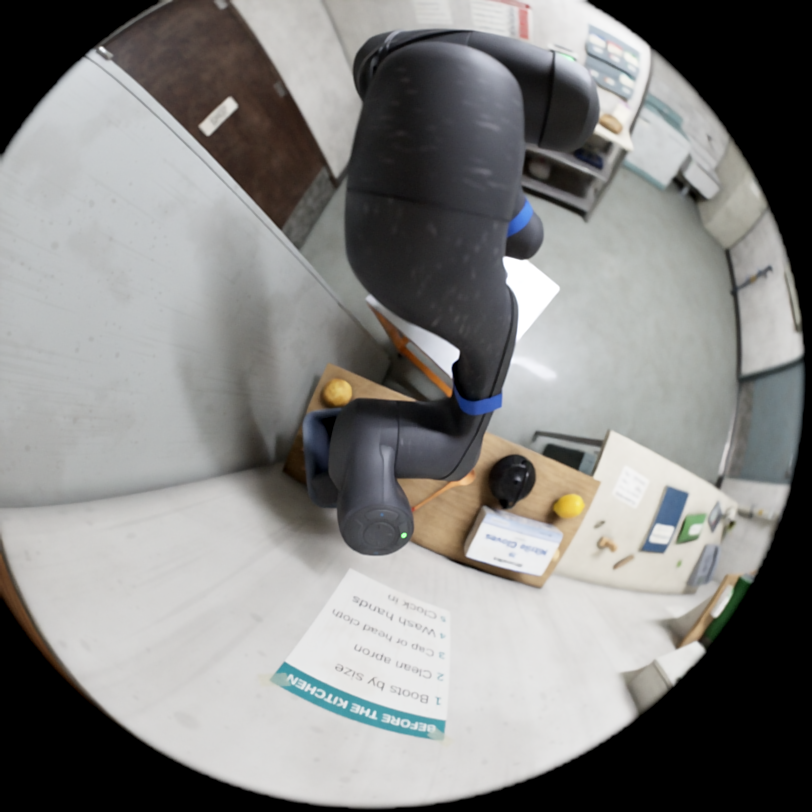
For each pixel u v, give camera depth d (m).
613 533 0.588
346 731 0.109
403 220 0.124
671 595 0.397
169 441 0.376
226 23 0.343
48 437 0.166
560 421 1.329
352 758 0.069
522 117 0.092
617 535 0.581
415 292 0.153
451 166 0.102
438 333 0.186
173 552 0.268
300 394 0.758
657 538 0.511
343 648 0.240
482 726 0.116
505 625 0.353
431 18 0.581
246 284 0.419
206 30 0.315
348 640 0.258
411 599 0.392
